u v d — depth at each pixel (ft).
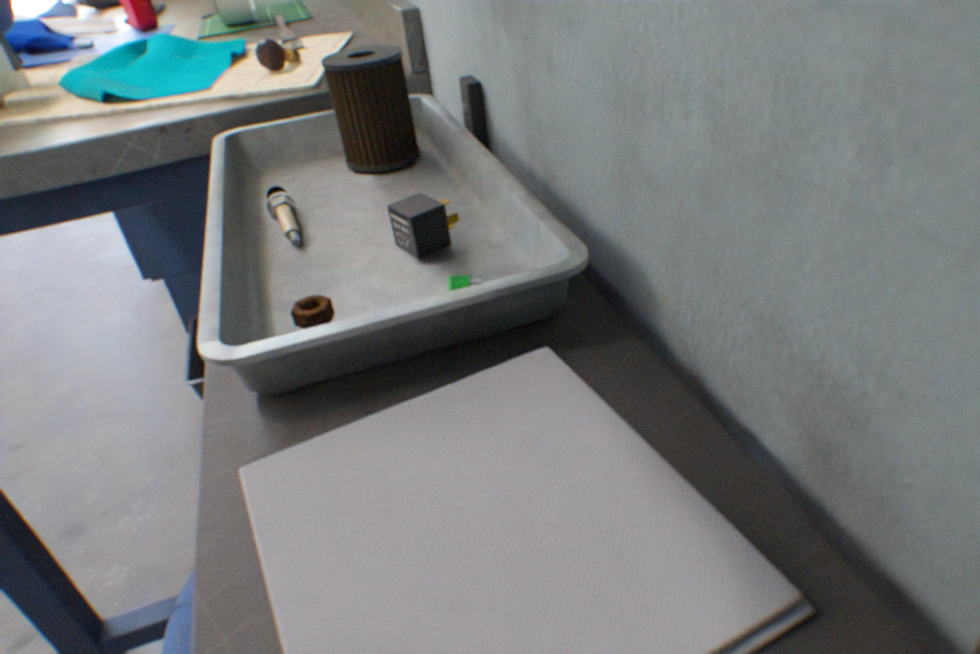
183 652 2.017
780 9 0.649
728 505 0.781
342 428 0.929
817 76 0.628
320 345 0.995
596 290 1.318
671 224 0.967
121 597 4.197
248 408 1.022
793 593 0.659
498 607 0.681
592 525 0.751
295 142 1.898
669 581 0.685
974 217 0.514
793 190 0.704
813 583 0.688
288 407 1.014
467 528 0.766
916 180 0.555
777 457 0.868
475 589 0.700
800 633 0.646
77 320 7.180
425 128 1.959
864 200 0.615
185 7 4.494
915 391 0.617
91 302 7.483
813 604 0.669
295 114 2.190
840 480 0.757
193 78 2.466
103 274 8.038
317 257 1.409
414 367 1.063
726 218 0.833
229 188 1.570
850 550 0.772
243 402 1.035
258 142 1.869
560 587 0.692
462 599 0.692
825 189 0.659
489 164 1.443
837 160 0.633
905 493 0.663
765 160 0.734
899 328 0.616
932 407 0.602
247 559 0.789
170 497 4.874
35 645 3.995
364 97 1.663
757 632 0.641
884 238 0.604
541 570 0.711
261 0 4.325
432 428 0.909
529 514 0.773
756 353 0.850
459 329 1.068
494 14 1.464
